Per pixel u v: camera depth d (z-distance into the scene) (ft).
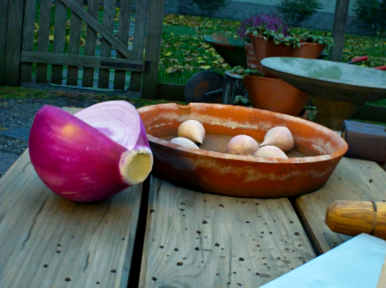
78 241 1.038
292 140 1.654
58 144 1.089
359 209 1.093
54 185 1.131
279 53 8.835
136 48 15.924
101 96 15.984
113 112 1.228
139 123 1.161
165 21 43.138
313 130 1.674
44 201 1.197
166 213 1.208
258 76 9.520
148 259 1.001
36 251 0.980
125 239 1.068
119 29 15.783
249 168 1.293
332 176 1.571
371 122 16.396
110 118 1.208
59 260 0.960
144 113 1.637
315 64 6.862
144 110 1.646
